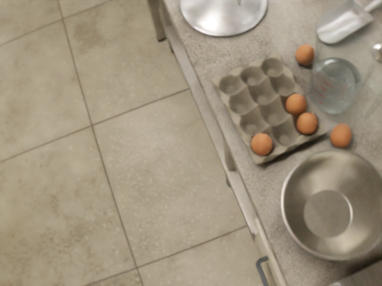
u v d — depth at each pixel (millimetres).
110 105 1976
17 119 1995
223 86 929
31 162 1903
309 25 986
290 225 776
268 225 821
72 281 1685
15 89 2061
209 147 1858
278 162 867
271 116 902
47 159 1902
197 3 1014
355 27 963
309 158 777
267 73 942
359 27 954
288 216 786
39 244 1755
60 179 1860
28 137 1952
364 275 749
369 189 788
